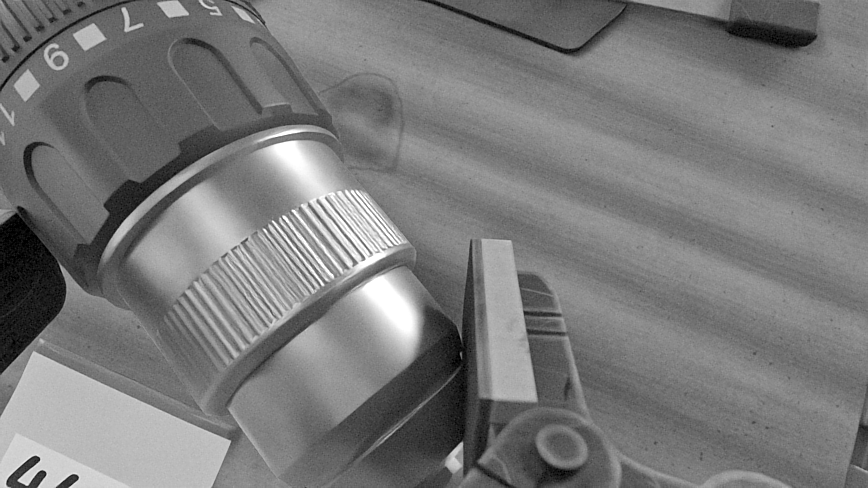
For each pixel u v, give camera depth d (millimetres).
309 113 92
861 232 295
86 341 292
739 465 271
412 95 319
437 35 327
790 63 317
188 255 77
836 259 292
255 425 80
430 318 86
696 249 295
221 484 275
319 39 329
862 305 286
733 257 293
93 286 88
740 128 309
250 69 86
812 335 283
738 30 316
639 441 274
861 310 286
